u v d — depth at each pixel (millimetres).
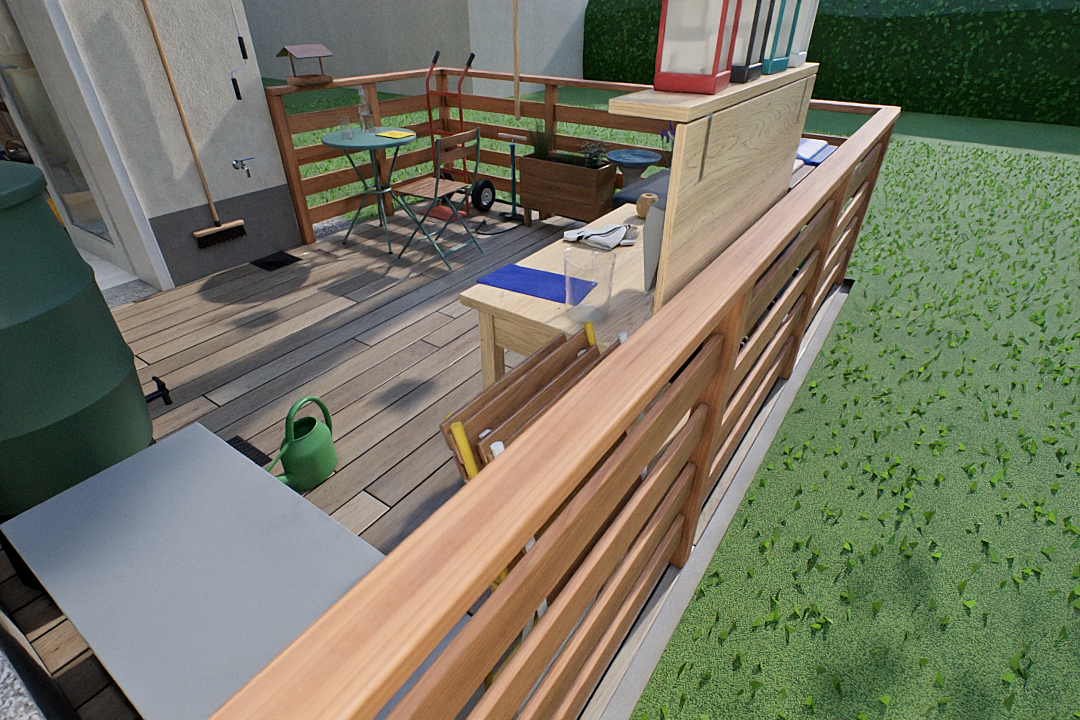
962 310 3097
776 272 1530
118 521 1177
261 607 1012
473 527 572
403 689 894
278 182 3636
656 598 1603
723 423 1603
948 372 2564
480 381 2508
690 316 957
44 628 1518
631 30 10477
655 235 1048
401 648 465
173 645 952
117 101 2807
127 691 889
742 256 1183
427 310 3077
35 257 1252
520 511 590
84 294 1372
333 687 439
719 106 939
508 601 696
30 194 1231
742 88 1018
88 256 3691
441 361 2645
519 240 3979
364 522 1829
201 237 3309
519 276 1417
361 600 502
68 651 1464
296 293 3246
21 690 625
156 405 2348
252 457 2079
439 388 2462
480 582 536
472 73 4194
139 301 3151
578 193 3796
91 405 1403
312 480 1939
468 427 844
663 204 1036
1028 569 1663
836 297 3373
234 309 3077
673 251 980
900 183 5182
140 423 1594
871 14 8407
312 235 3889
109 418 1468
